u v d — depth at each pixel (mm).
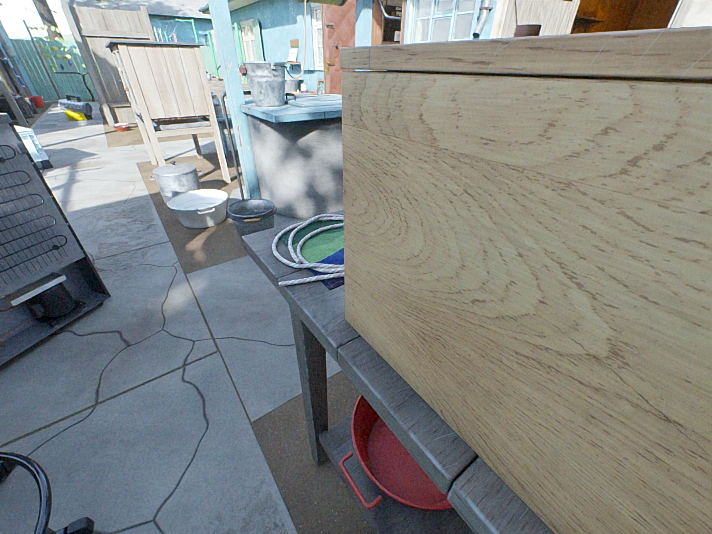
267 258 456
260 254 465
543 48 115
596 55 103
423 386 258
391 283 248
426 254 203
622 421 135
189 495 844
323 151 2079
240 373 1177
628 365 126
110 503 827
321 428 807
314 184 2196
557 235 132
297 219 2342
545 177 129
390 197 214
